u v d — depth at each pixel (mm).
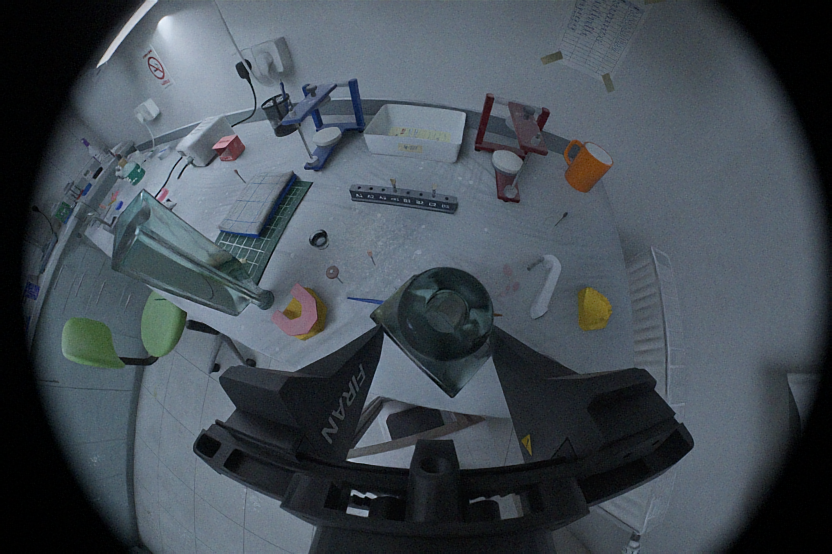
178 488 518
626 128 329
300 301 259
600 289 320
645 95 240
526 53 275
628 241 662
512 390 87
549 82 316
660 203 459
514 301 305
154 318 492
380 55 332
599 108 321
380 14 244
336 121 467
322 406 62
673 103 216
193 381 836
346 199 361
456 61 328
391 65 354
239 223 315
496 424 904
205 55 249
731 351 211
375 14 243
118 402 493
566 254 342
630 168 416
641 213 530
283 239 326
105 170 359
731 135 168
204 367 882
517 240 345
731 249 243
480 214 361
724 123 163
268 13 204
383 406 794
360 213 350
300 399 52
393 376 260
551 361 75
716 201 280
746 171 172
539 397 66
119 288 595
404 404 802
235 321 269
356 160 402
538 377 67
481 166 410
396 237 335
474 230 347
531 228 357
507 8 202
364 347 96
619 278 331
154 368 804
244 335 263
